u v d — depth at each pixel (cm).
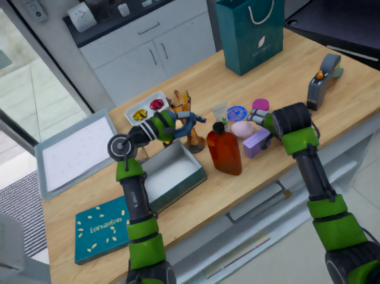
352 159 125.3
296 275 135.7
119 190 89.3
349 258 49.1
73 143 108.3
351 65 98.3
